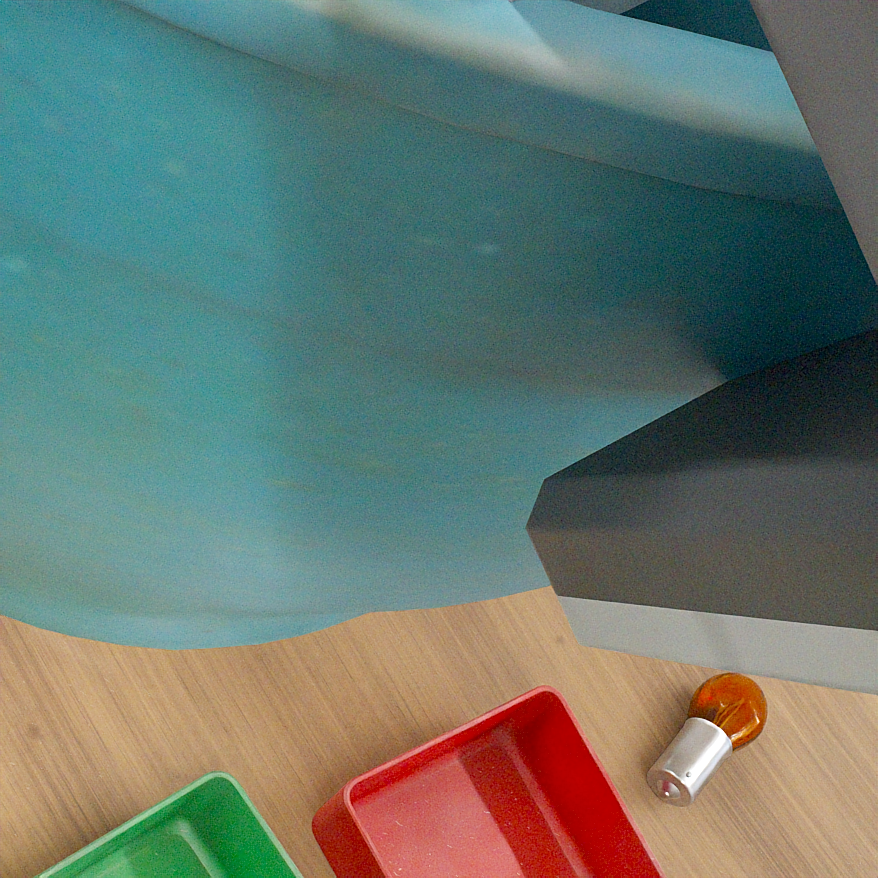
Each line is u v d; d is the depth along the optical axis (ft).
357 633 1.755
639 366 0.352
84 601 0.696
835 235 0.302
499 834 1.724
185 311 0.354
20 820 1.526
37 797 1.542
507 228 0.302
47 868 1.518
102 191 0.316
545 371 0.355
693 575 0.286
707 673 1.923
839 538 0.238
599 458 0.341
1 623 1.595
